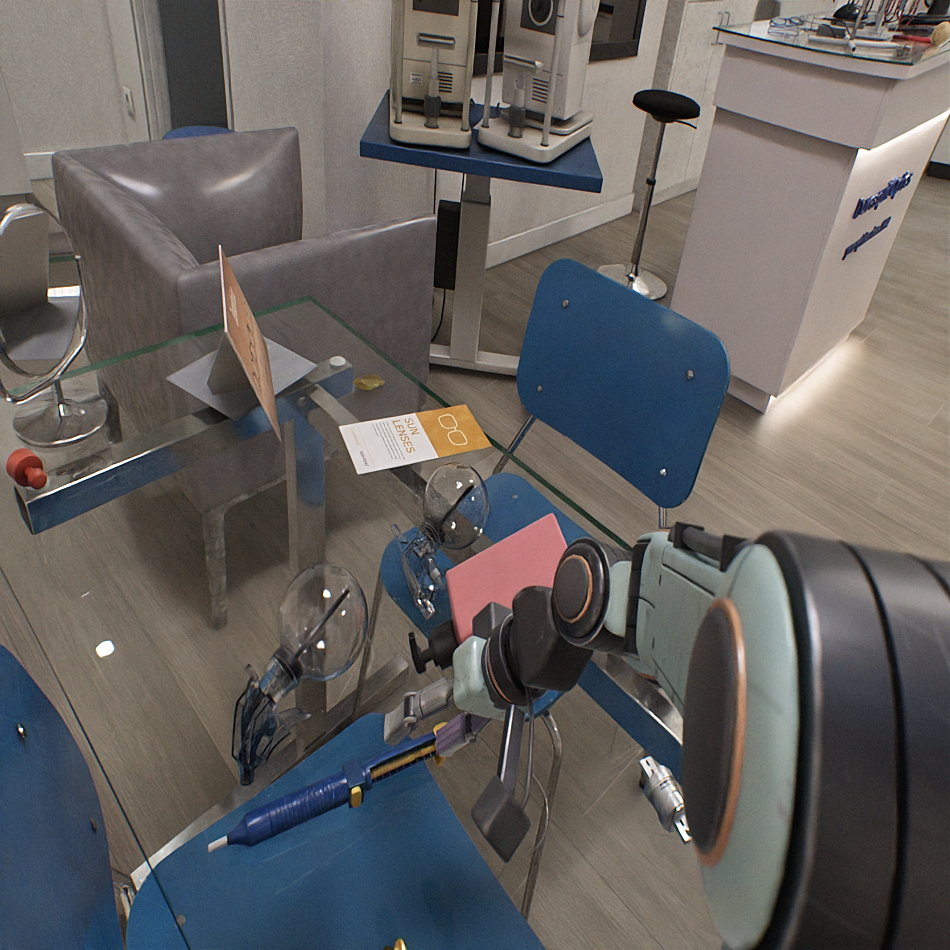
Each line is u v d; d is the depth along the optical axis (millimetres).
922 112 2489
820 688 113
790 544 133
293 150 2074
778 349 2634
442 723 635
